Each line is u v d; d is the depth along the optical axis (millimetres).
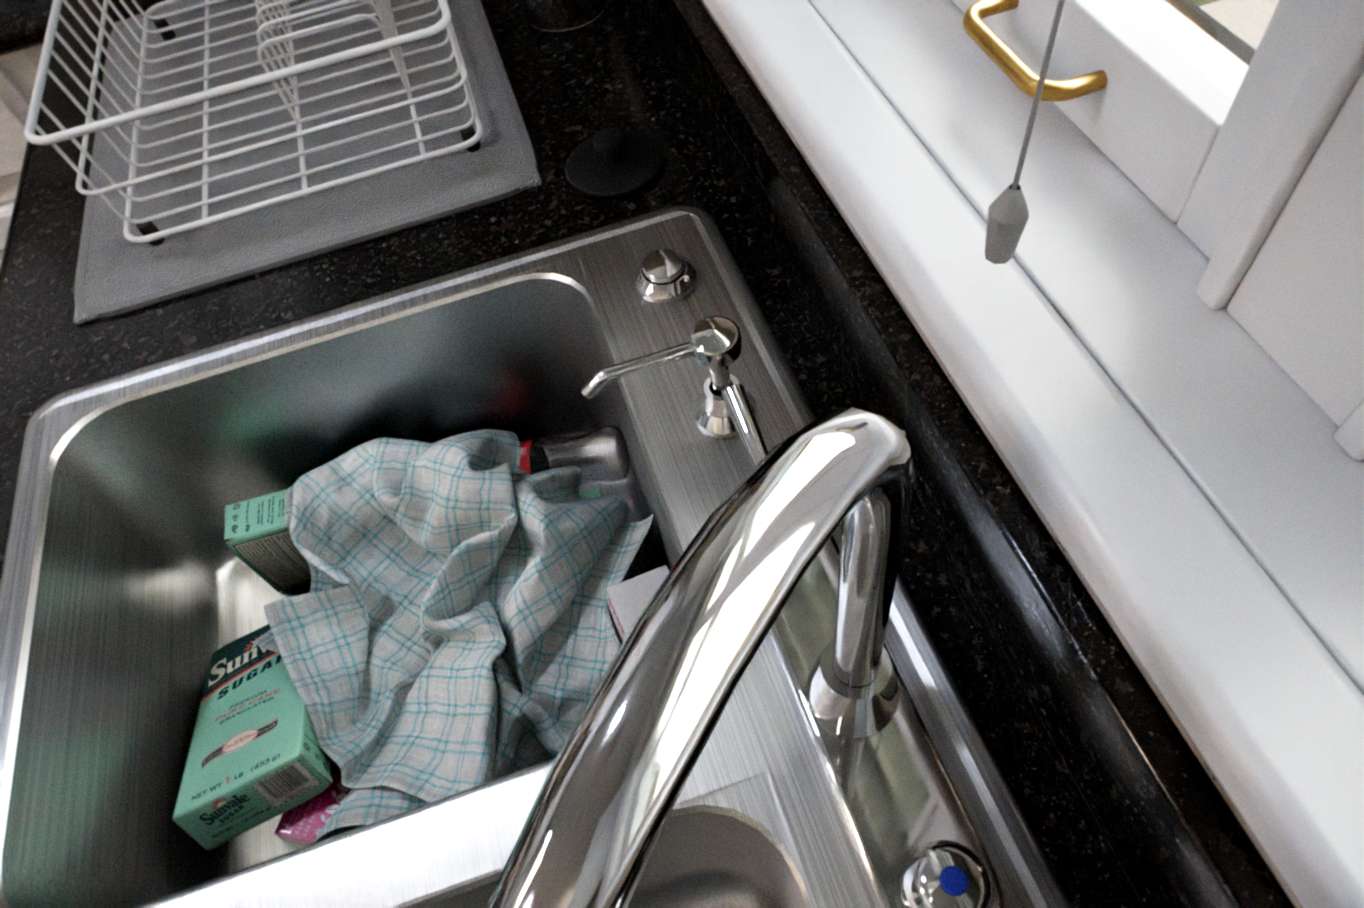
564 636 667
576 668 651
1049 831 414
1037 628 392
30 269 744
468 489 666
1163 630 254
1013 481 407
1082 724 378
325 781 584
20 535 580
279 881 439
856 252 502
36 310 713
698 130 745
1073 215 353
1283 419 289
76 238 761
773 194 581
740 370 589
